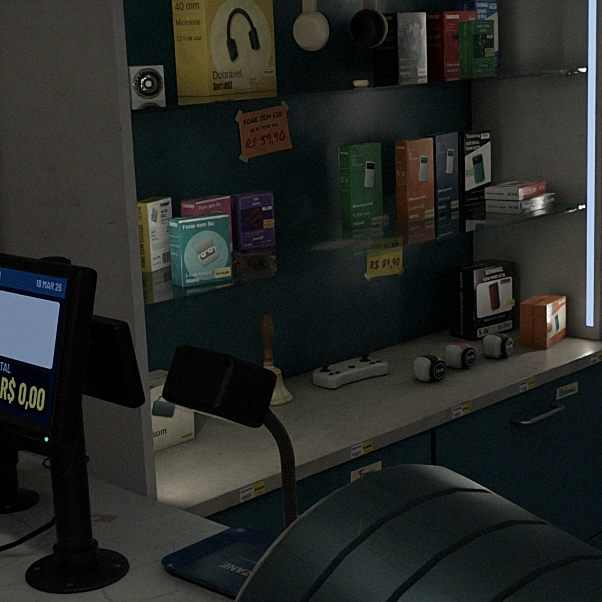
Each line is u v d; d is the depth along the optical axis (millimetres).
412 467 288
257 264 1958
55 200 1779
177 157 2126
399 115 2521
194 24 1966
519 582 245
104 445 1804
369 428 2064
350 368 2344
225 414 1003
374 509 270
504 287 2637
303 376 2392
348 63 2397
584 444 2516
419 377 2312
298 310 2382
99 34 1639
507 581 245
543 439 2405
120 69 1630
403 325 2611
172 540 1409
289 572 265
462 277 2594
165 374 2048
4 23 1789
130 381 1280
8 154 1843
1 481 1526
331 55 2361
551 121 2551
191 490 1816
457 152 2512
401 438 2074
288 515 1116
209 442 2027
